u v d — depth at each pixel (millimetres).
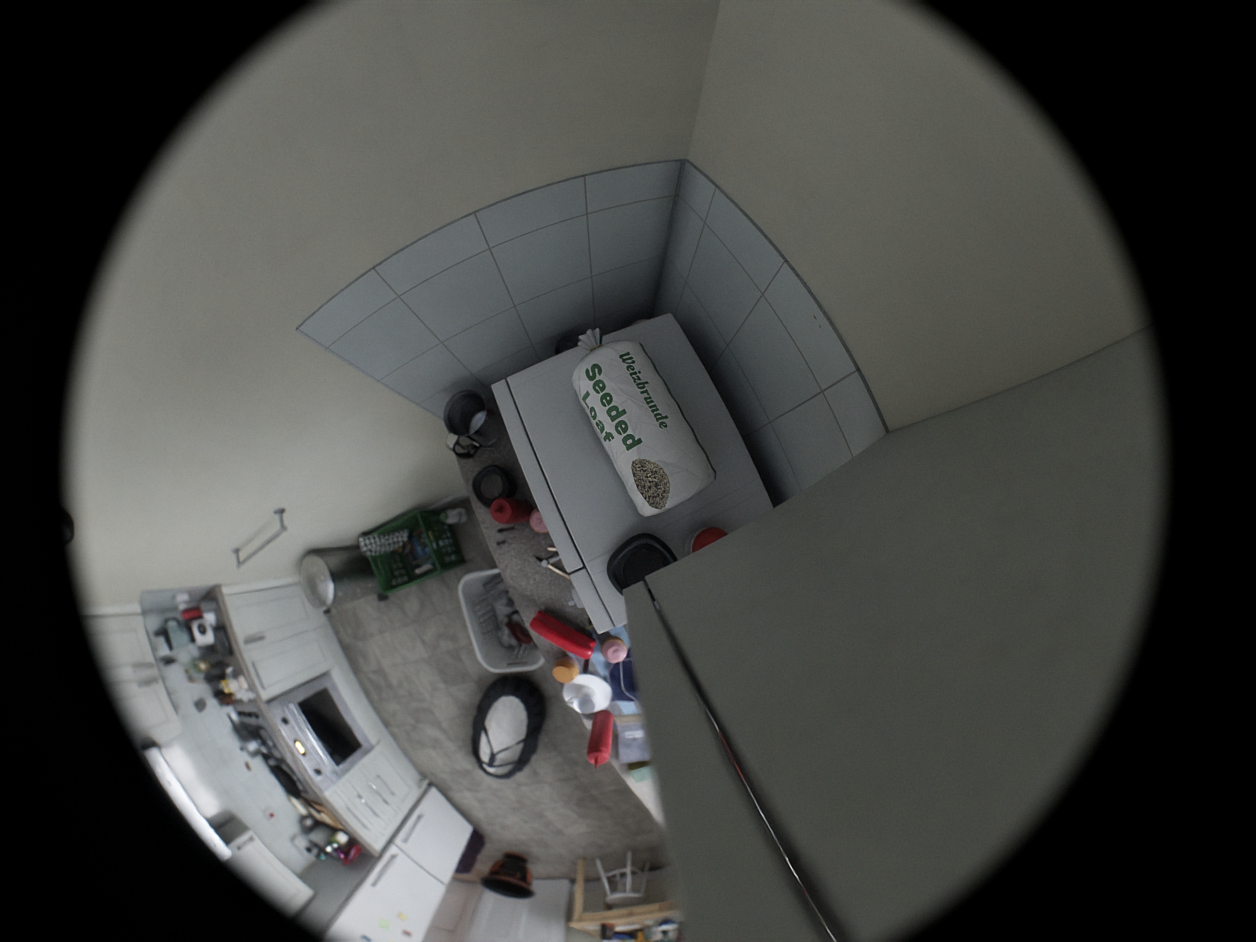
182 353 118
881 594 67
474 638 1292
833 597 82
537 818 1311
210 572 544
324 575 1033
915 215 120
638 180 334
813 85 99
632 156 294
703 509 496
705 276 455
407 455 851
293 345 288
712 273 433
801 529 162
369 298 316
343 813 540
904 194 116
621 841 1281
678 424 391
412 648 1500
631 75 167
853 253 203
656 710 74
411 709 1427
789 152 184
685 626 121
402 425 687
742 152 233
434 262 331
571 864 1203
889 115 71
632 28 101
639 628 144
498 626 1529
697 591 155
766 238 292
